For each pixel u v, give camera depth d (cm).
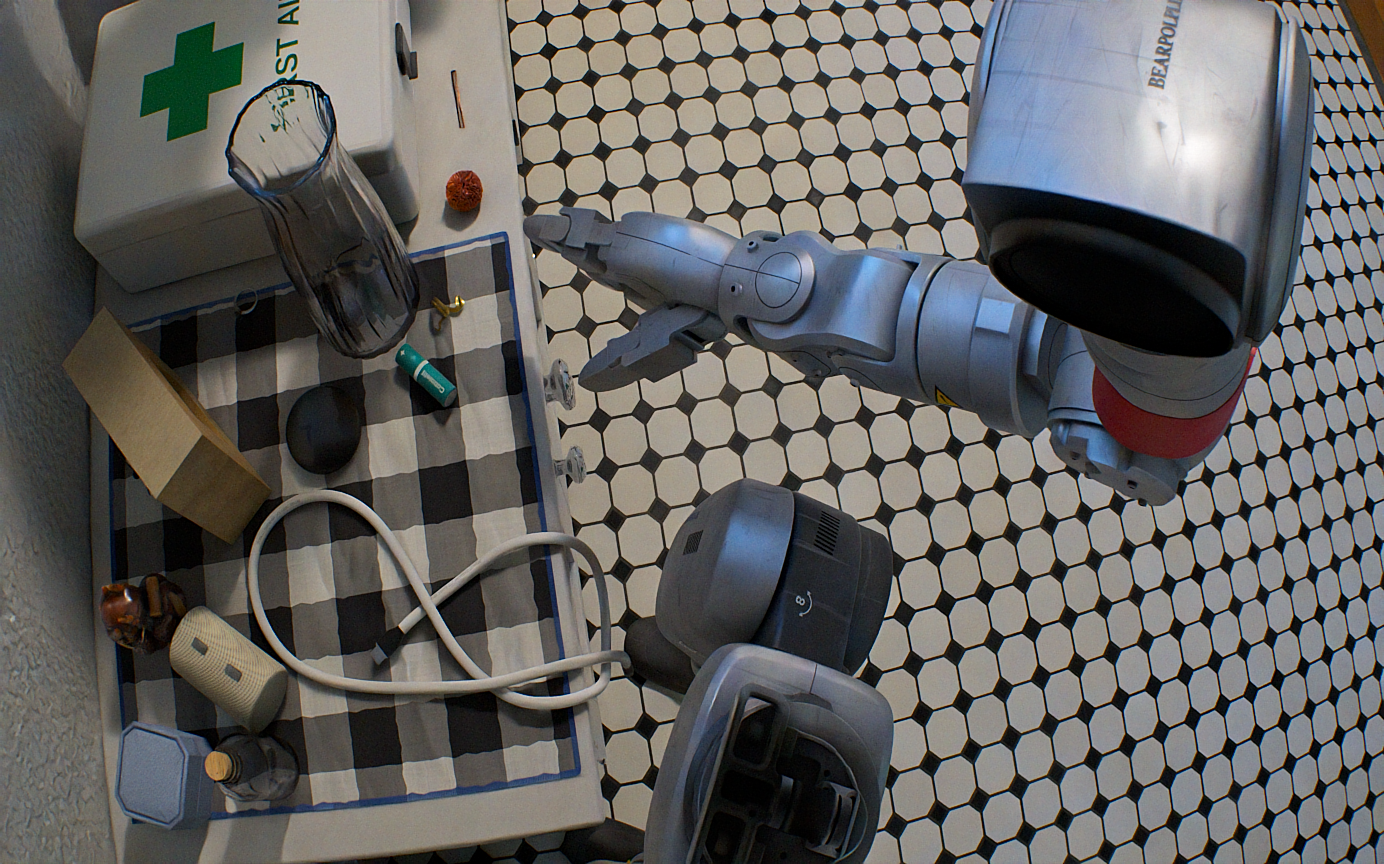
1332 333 136.1
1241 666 121.8
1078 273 18.1
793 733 41.2
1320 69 151.6
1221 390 26.2
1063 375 35.5
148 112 62.4
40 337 59.9
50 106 62.8
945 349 40.5
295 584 63.1
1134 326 19.8
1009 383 38.1
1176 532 127.2
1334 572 125.2
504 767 60.1
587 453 130.1
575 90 145.1
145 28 64.6
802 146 142.7
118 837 57.9
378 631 62.4
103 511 64.3
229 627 59.5
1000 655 123.0
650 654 120.6
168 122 62.1
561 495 101.5
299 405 65.4
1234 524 127.5
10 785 47.0
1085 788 117.9
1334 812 115.0
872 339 43.4
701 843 39.8
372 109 62.0
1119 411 30.2
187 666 57.2
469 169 71.5
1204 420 28.5
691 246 51.6
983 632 123.8
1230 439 131.0
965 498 128.7
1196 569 125.8
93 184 60.9
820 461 130.0
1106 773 118.3
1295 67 15.1
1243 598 124.5
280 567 63.4
